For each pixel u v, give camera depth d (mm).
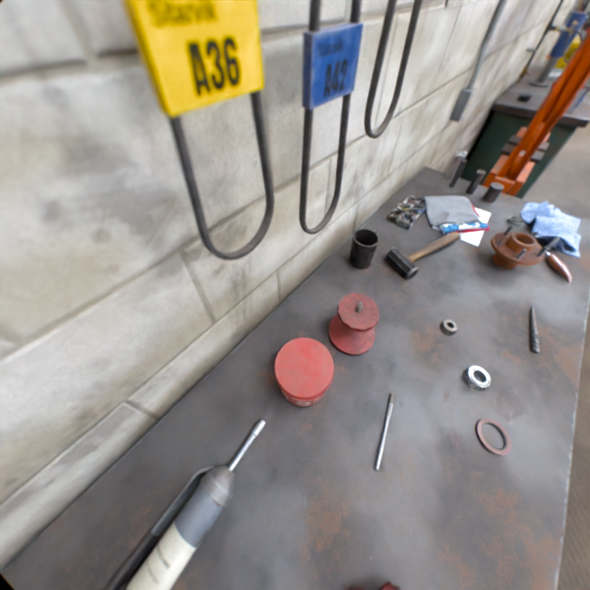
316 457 493
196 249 403
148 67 196
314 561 407
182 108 218
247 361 613
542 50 2803
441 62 815
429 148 1198
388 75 601
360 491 461
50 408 342
